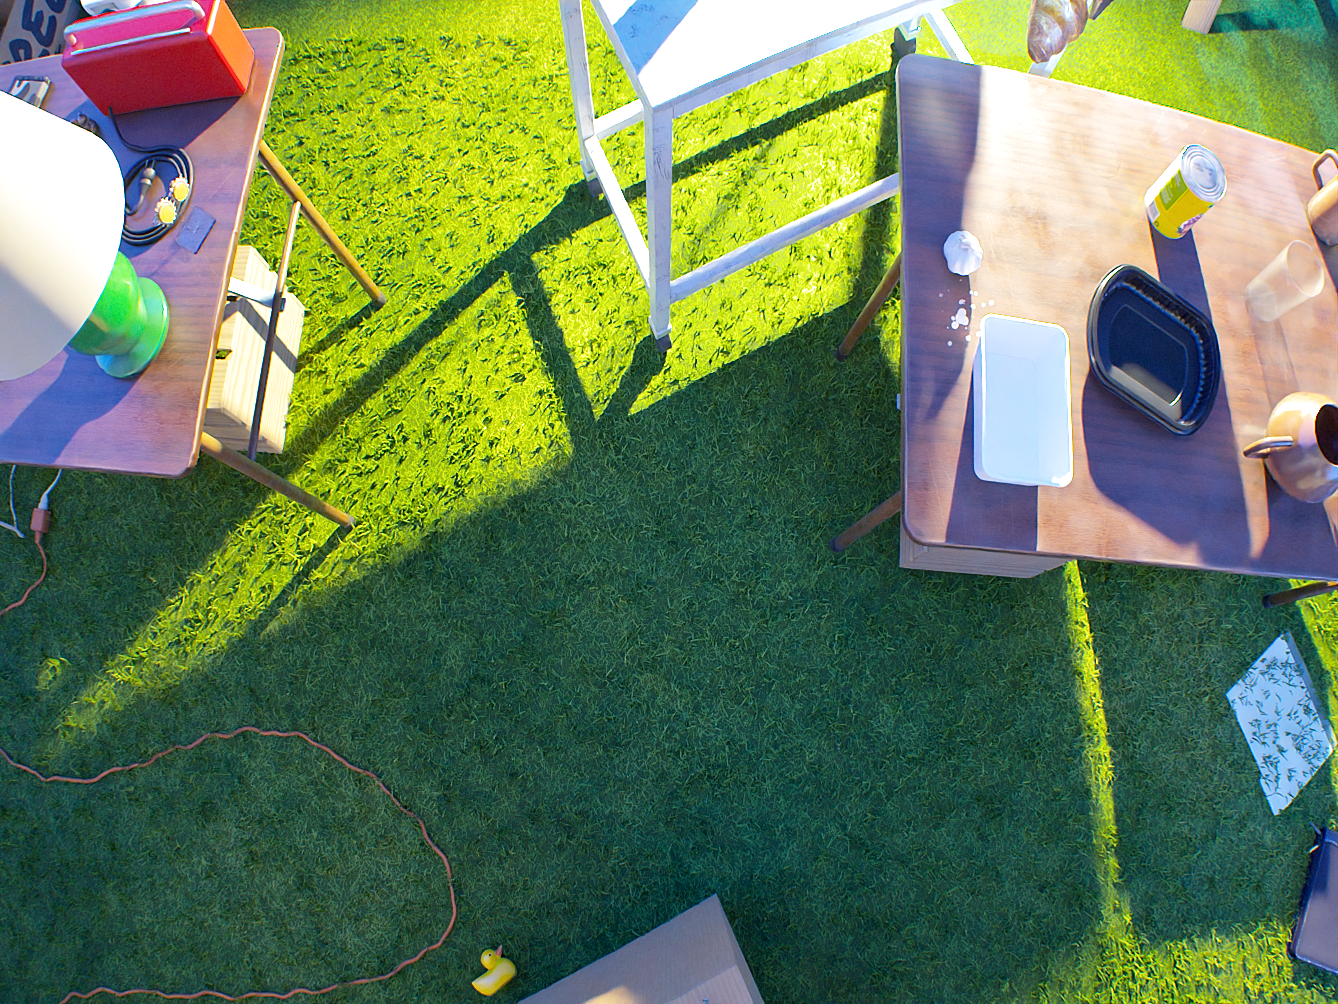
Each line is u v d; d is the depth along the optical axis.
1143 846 1.617
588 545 1.730
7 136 0.657
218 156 1.083
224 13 1.002
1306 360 1.026
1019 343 0.996
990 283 1.041
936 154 1.072
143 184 1.060
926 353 1.025
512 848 1.625
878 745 1.657
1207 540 0.984
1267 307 1.039
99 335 0.920
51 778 1.646
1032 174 1.069
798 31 1.068
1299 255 1.054
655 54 1.061
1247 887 1.586
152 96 1.067
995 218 1.057
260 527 1.733
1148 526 0.987
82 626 1.700
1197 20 1.944
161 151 1.081
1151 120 1.088
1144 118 1.088
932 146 1.075
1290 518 0.988
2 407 1.025
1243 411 1.013
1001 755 1.648
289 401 1.792
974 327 1.031
